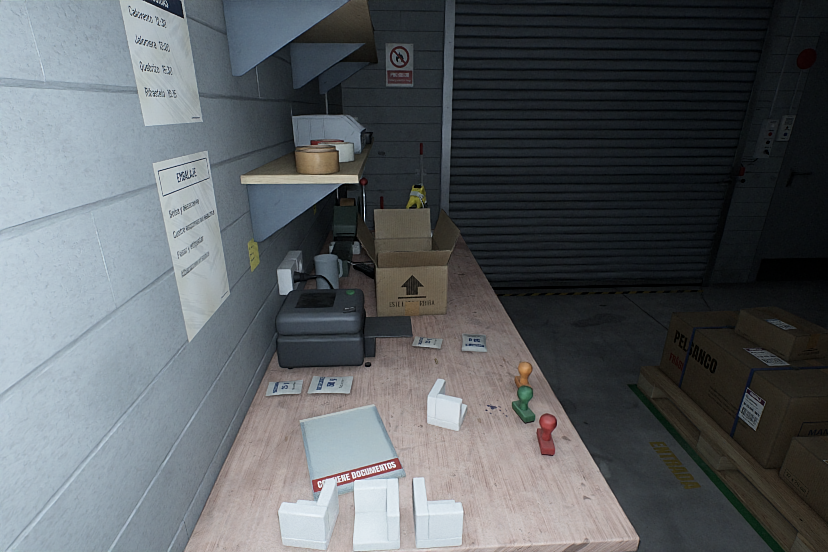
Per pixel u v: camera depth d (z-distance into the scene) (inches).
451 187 143.95
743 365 76.01
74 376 18.75
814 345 75.93
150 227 24.95
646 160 144.45
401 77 133.00
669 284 160.45
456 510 27.14
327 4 36.48
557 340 123.37
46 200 17.36
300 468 34.11
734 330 86.12
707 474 78.18
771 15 130.10
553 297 151.47
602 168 144.61
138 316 23.59
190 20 30.61
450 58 129.25
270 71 51.51
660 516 70.18
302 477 33.28
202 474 31.22
